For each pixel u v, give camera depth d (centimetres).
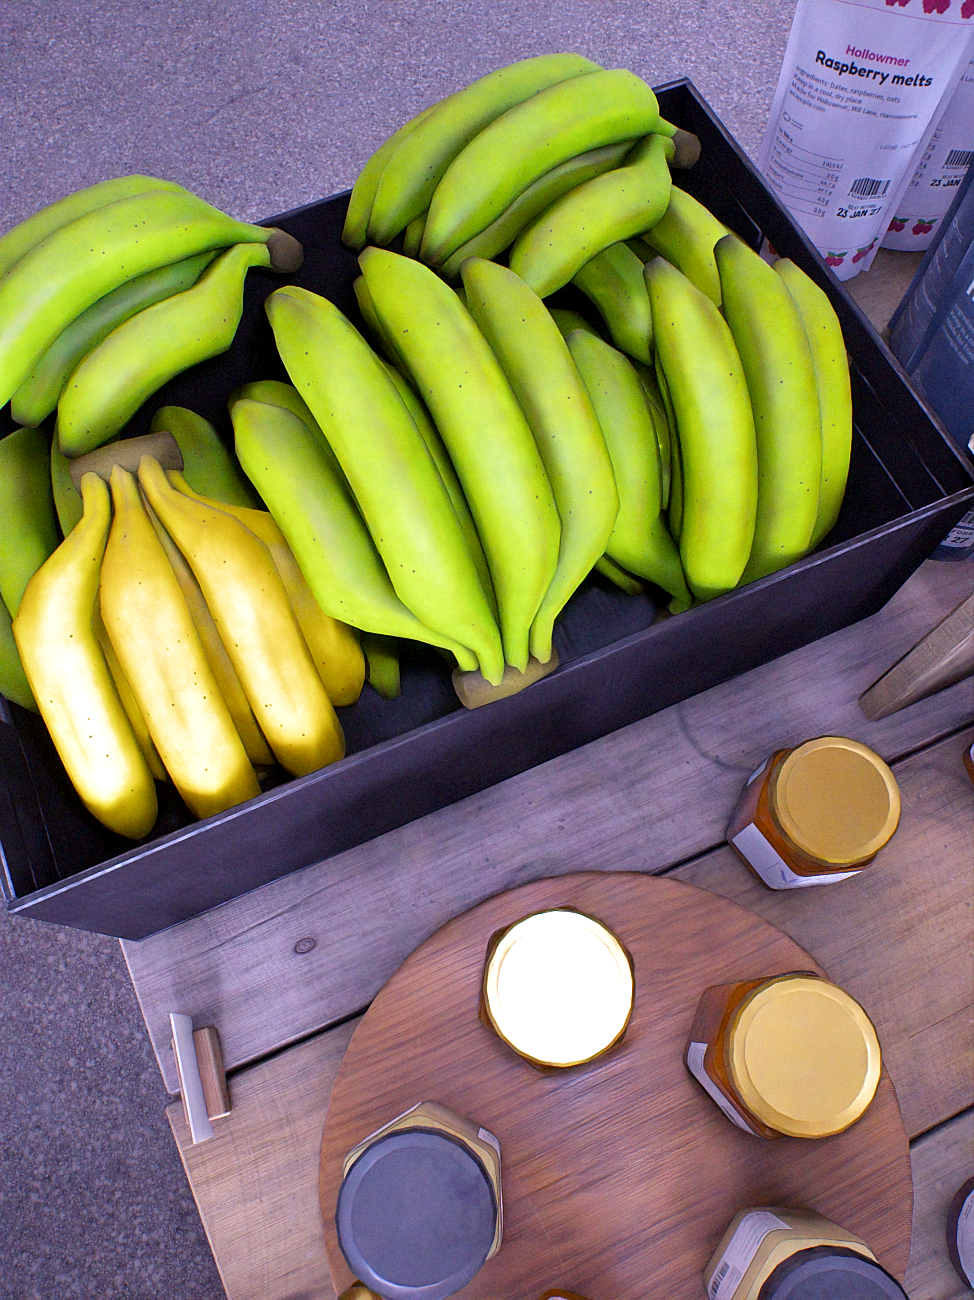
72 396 43.3
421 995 51.4
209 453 50.3
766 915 56.8
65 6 174.9
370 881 57.6
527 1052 41.2
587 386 44.6
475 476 37.9
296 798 44.5
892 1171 48.1
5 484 48.7
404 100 164.8
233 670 44.4
